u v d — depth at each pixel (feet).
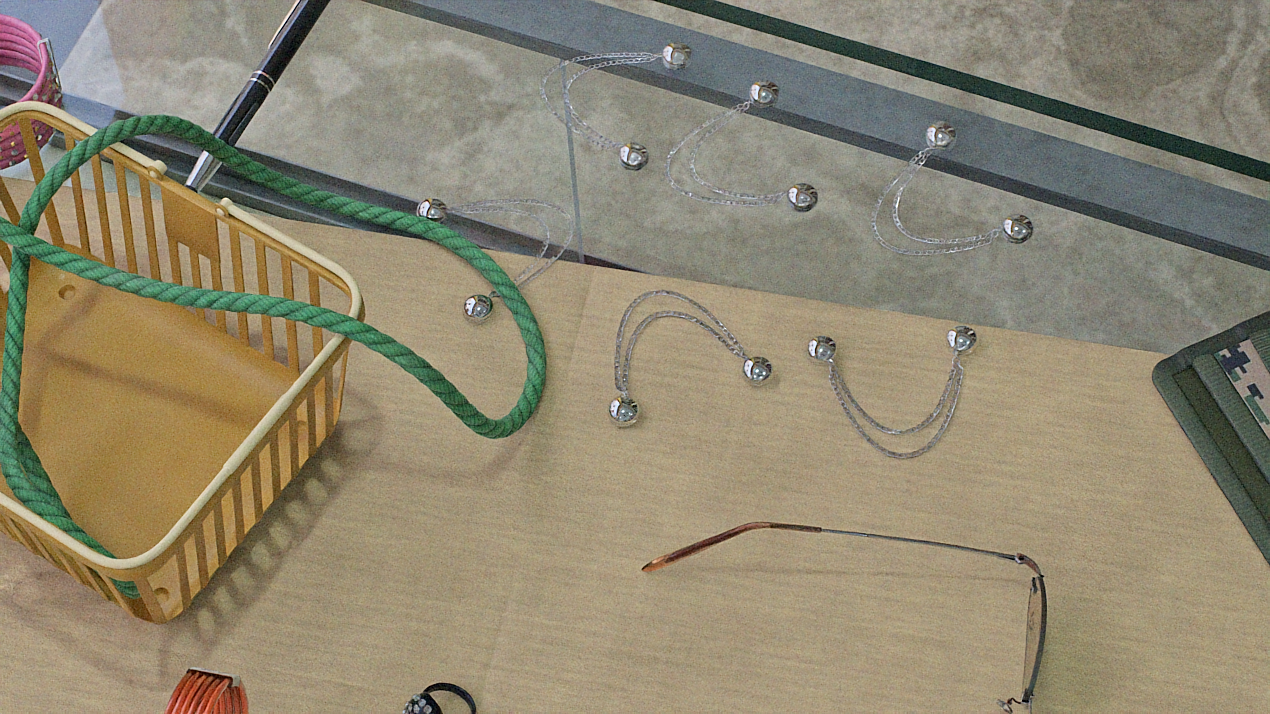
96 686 3.619
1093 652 3.577
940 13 8.113
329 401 3.667
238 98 4.053
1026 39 8.053
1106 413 3.749
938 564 3.650
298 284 3.911
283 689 3.605
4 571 3.708
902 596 3.630
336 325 3.523
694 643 3.611
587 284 3.888
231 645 3.640
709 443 3.755
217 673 3.423
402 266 3.917
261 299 3.549
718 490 3.720
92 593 3.686
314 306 3.533
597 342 3.841
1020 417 3.753
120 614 3.669
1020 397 3.768
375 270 3.916
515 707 3.578
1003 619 3.607
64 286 3.915
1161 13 8.079
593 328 3.853
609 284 3.887
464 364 3.834
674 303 3.867
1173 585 3.618
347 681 3.607
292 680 3.611
